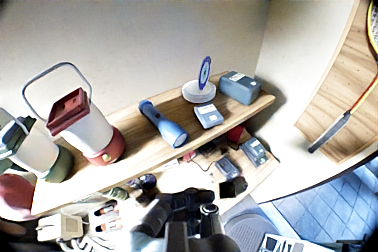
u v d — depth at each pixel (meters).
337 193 0.866
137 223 0.091
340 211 0.714
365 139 0.201
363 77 0.174
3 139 0.091
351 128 0.244
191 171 0.651
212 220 0.120
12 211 0.170
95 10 0.179
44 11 0.123
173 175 0.643
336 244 0.176
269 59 0.491
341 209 0.723
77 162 0.231
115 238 0.530
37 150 0.147
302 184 0.522
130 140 0.270
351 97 0.225
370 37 0.106
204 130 0.272
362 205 0.619
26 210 0.209
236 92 0.314
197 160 0.696
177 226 0.066
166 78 0.382
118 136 0.236
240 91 0.301
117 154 0.227
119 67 0.288
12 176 0.207
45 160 0.161
